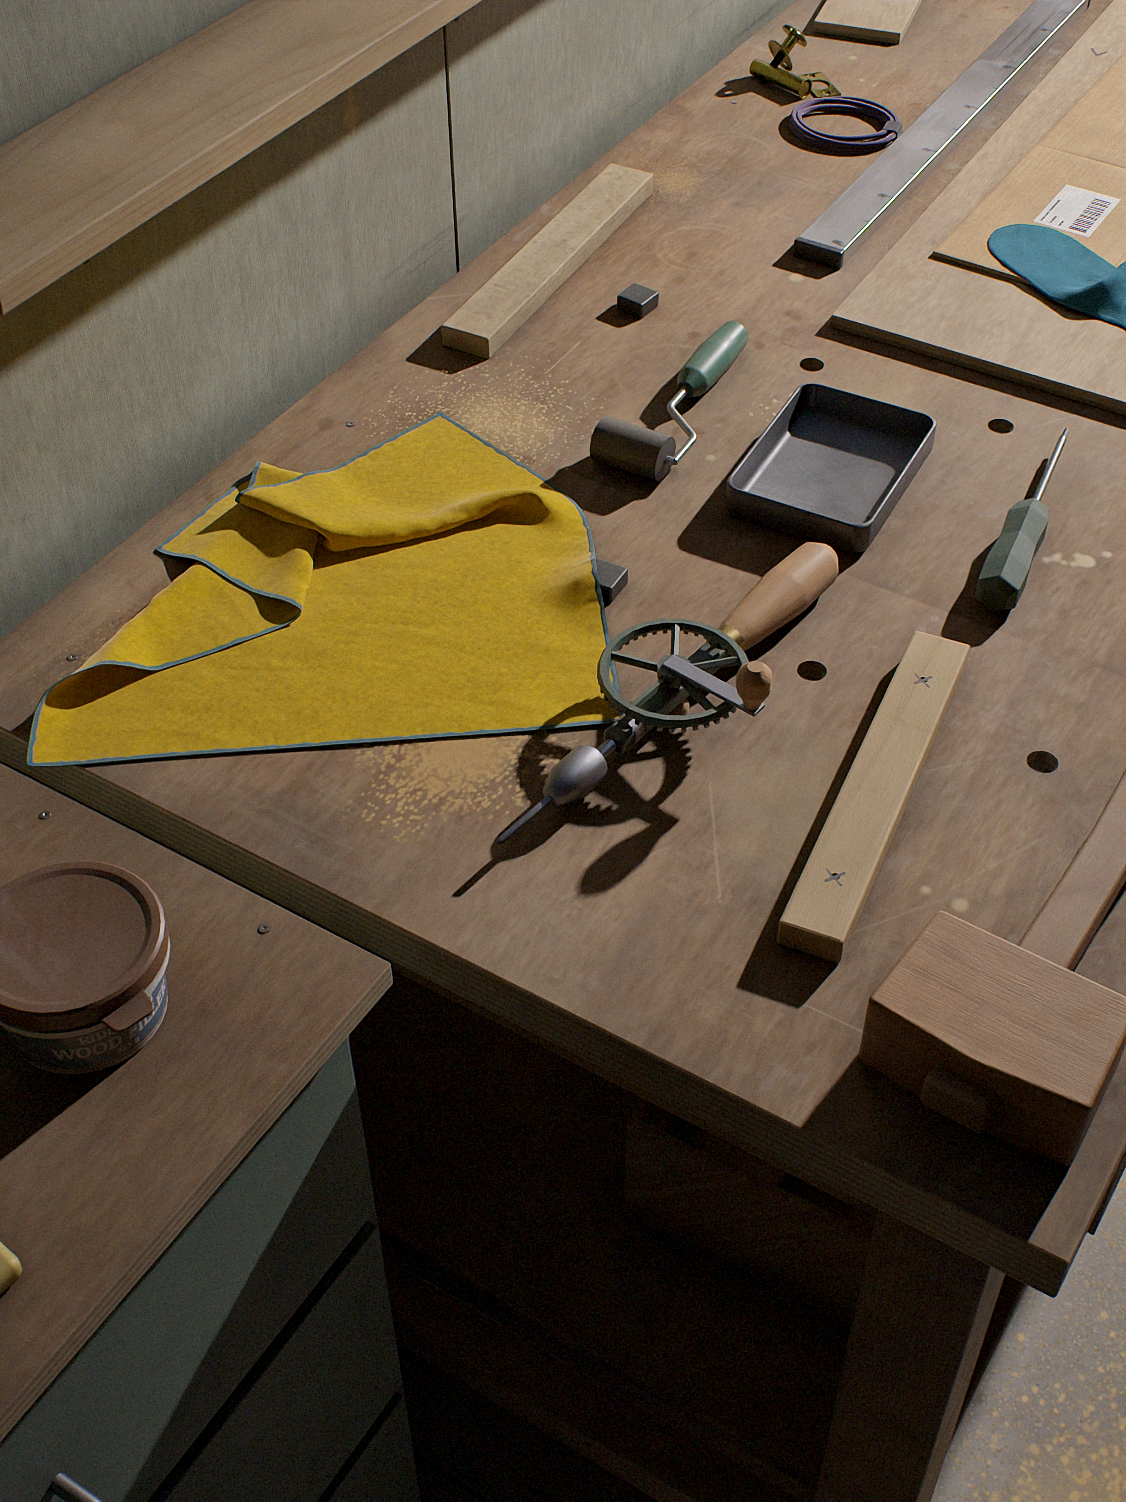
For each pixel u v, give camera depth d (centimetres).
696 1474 149.3
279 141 132.3
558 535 130.4
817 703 118.3
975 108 172.3
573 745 115.9
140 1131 90.3
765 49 185.1
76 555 130.3
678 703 116.4
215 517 131.8
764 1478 163.6
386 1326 121.5
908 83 179.5
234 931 99.1
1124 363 143.1
